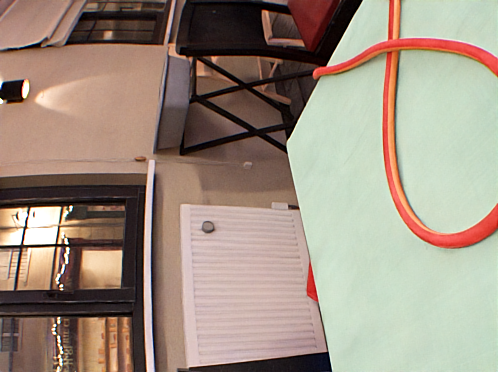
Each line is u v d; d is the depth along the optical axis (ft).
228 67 7.888
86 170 5.649
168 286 5.431
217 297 5.297
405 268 0.747
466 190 0.584
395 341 0.778
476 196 0.564
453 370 0.622
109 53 6.917
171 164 6.269
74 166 5.594
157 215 5.803
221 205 6.284
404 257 0.749
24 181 5.312
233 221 5.850
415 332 0.720
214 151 6.699
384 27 0.740
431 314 0.678
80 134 5.865
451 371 0.627
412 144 0.704
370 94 0.824
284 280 5.750
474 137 0.553
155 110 6.643
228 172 6.610
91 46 6.846
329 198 1.036
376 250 0.839
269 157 7.086
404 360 0.750
